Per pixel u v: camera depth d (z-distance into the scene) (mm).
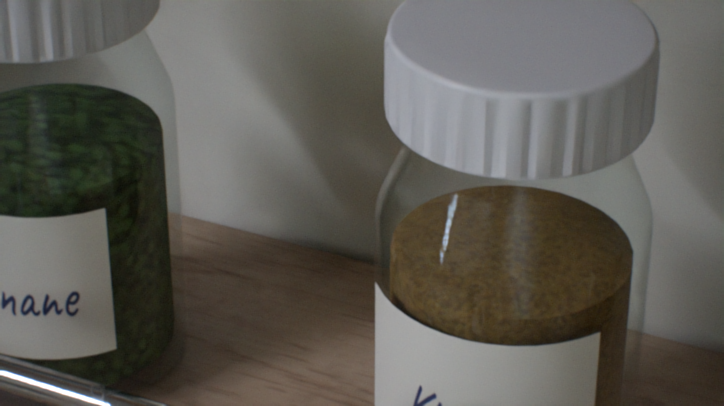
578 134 307
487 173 311
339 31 411
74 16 342
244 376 397
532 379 329
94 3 344
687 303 407
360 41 410
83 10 343
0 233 362
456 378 332
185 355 403
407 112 318
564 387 332
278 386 394
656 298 410
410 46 316
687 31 376
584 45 317
